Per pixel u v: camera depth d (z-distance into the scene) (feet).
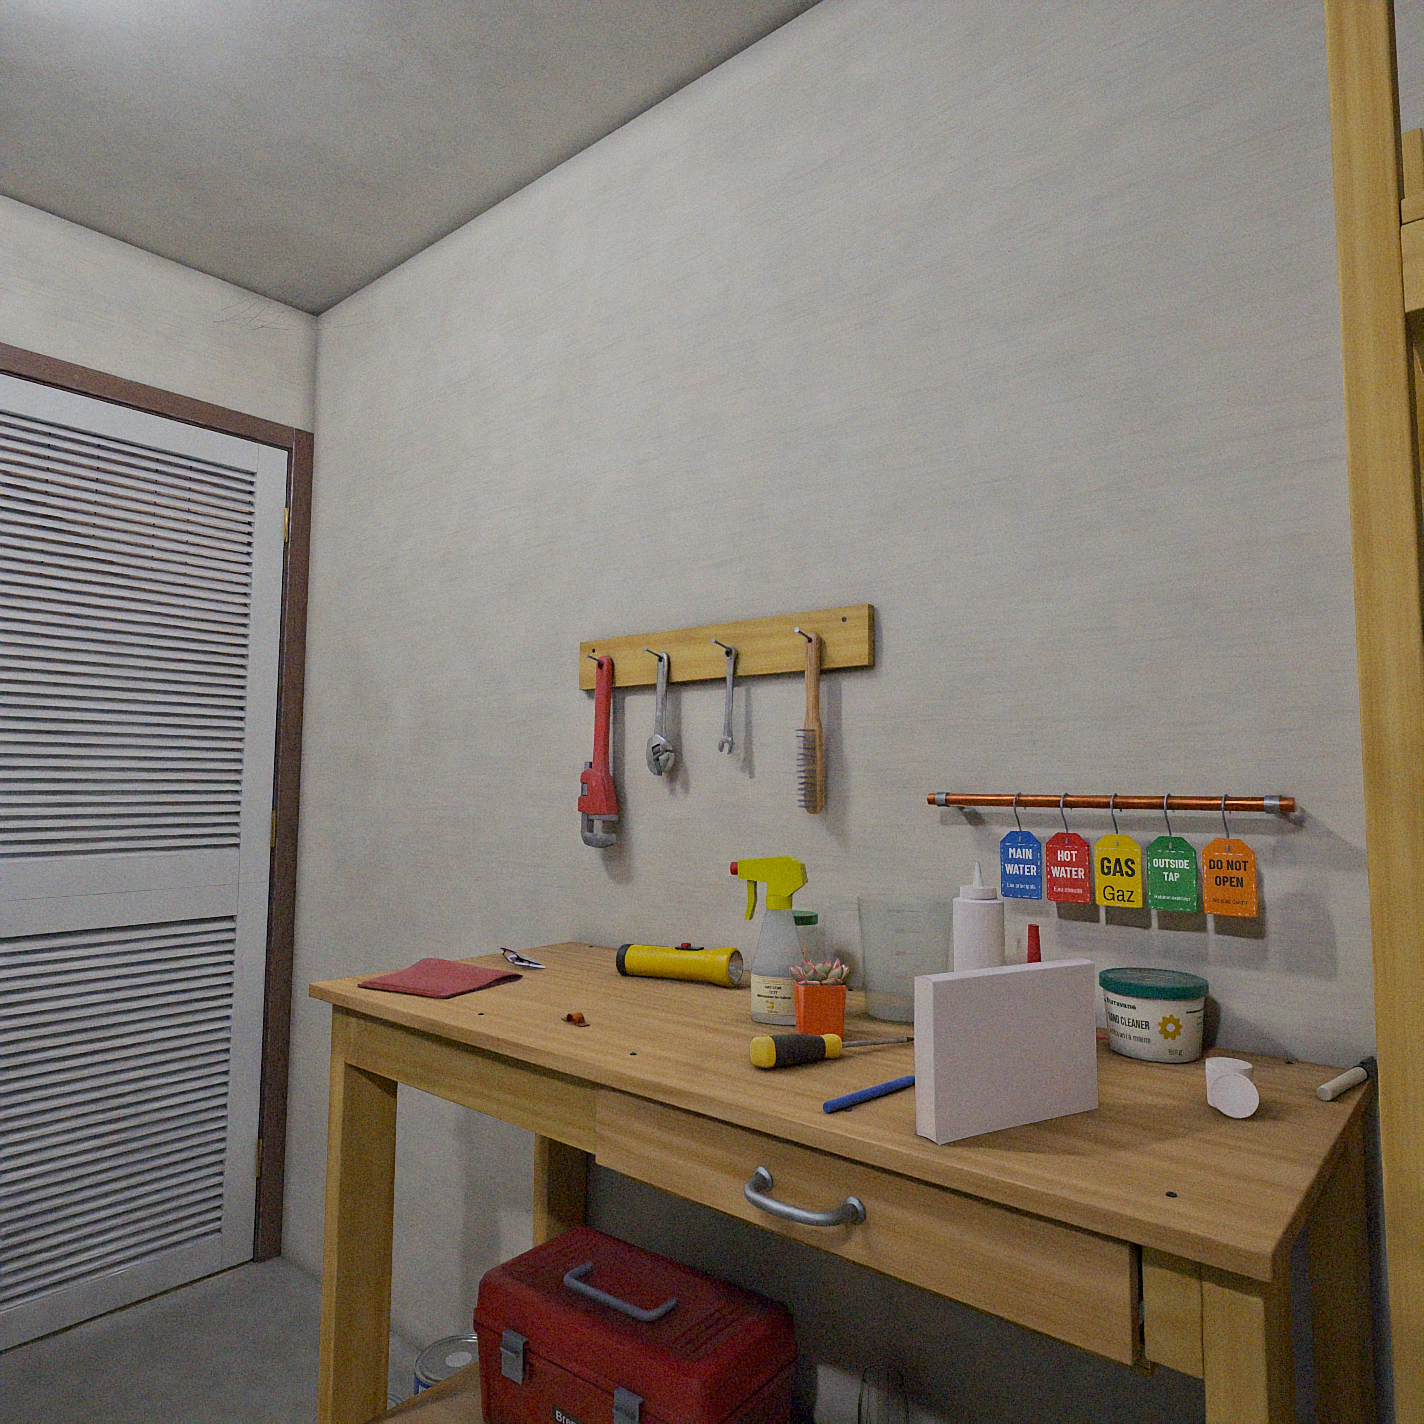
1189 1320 2.132
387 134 6.087
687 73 5.551
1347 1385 2.950
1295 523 3.467
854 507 4.696
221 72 5.561
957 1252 2.428
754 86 5.305
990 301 4.300
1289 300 3.527
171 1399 5.979
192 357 7.659
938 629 4.359
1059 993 2.793
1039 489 4.095
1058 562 4.021
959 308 4.398
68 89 5.704
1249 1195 2.233
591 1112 3.393
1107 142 4.004
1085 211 4.046
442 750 6.808
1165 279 3.817
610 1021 3.836
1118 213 3.955
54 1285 6.697
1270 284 3.571
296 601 8.170
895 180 4.668
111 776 7.086
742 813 5.021
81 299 7.082
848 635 4.596
